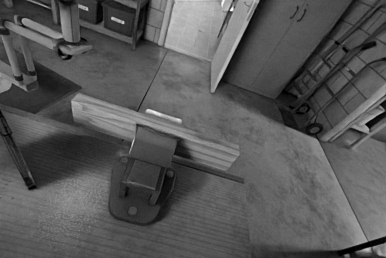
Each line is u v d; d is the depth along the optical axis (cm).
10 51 54.8
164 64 272.0
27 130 48.6
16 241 34.1
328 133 250.2
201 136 45.8
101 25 265.0
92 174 46.1
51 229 36.7
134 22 257.9
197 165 57.1
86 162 47.6
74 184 43.4
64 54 43.1
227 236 45.8
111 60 240.0
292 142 238.1
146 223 41.0
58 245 35.5
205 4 585.2
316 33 232.7
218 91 266.7
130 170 40.2
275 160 206.5
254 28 237.8
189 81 261.6
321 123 263.7
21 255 33.1
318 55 288.0
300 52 249.1
